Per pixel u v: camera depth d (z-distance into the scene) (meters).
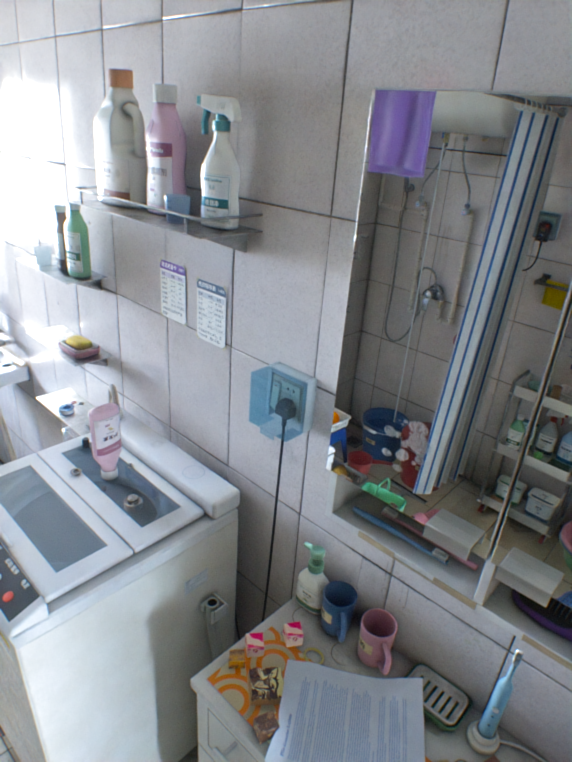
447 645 1.016
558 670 0.860
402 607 1.073
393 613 1.096
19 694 1.069
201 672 1.040
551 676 0.873
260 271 1.091
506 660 0.929
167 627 1.240
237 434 1.303
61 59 1.398
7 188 1.874
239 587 1.502
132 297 1.470
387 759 0.909
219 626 1.322
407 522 0.948
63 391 1.923
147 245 1.350
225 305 1.197
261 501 1.311
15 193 1.836
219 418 1.337
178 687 1.367
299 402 1.072
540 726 0.914
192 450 1.471
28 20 1.466
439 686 1.031
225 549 1.304
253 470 1.298
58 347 1.665
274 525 1.224
